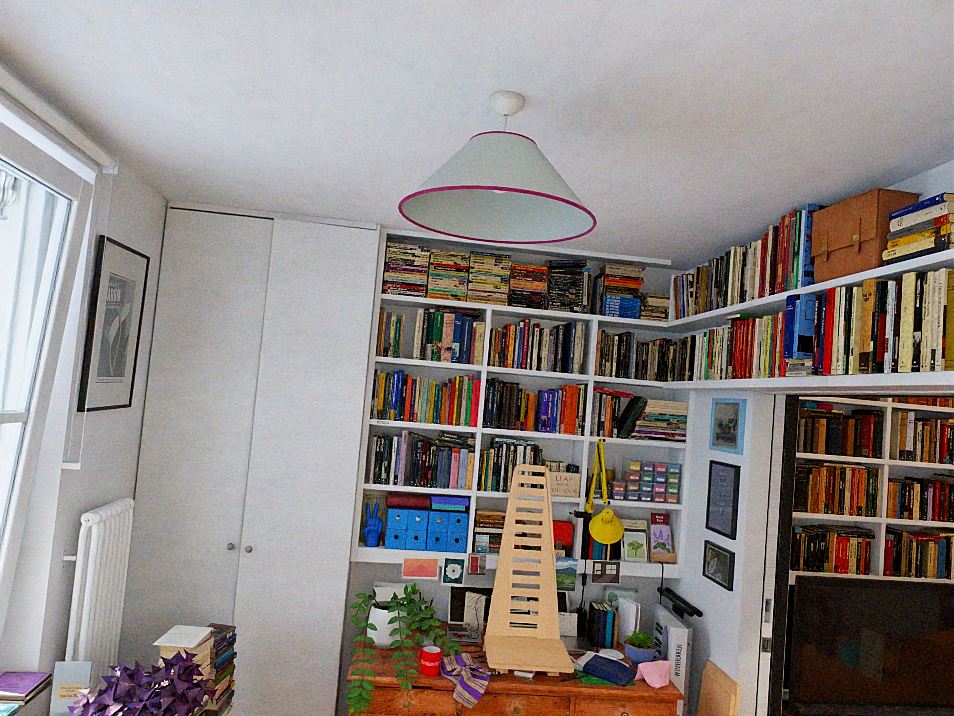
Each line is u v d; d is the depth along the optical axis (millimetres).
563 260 3500
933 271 1775
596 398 3484
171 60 1765
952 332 1702
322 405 3214
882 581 3315
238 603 3109
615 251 3473
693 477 3481
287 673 3137
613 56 1560
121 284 2708
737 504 3011
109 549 2619
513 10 1410
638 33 1457
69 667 2244
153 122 2214
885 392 2168
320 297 3231
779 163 2118
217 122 2168
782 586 2941
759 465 2952
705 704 3047
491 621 3097
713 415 3284
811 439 3661
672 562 3536
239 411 3176
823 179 2223
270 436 3164
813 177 2212
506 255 3465
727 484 3098
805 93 1658
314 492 3191
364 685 2669
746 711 2896
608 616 3297
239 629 3105
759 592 2926
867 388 2118
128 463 3013
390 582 3529
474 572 3358
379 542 3372
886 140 1886
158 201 3087
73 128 2155
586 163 2257
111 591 2663
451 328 3407
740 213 2661
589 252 3511
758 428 2959
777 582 2941
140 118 2189
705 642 3198
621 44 1506
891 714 3220
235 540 3148
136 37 1658
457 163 1664
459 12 1434
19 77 1943
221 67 1781
